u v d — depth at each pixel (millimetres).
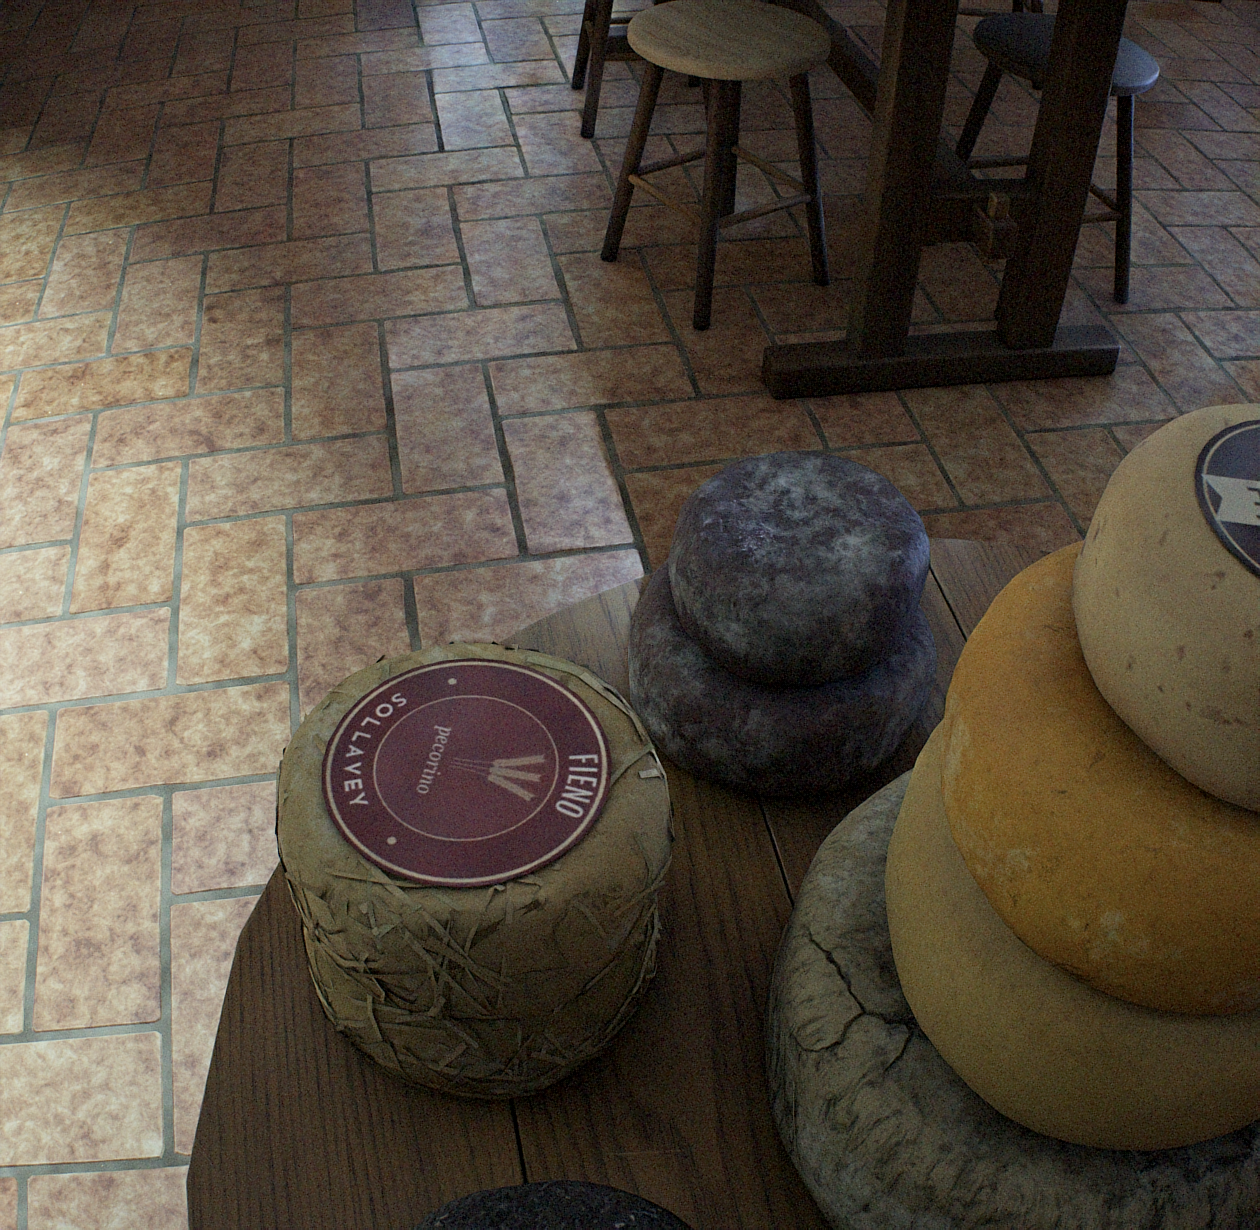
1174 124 2898
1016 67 1954
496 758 411
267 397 2030
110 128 2769
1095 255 2406
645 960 451
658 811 413
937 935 335
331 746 413
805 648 488
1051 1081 317
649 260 2324
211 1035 1284
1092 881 273
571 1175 436
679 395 2041
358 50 3048
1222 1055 296
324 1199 426
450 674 435
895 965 389
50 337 2161
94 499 1859
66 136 2752
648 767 418
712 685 518
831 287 2276
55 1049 1259
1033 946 298
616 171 2570
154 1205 1149
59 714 1575
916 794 360
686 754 540
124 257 2350
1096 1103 314
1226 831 264
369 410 2006
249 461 1920
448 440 1955
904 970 357
